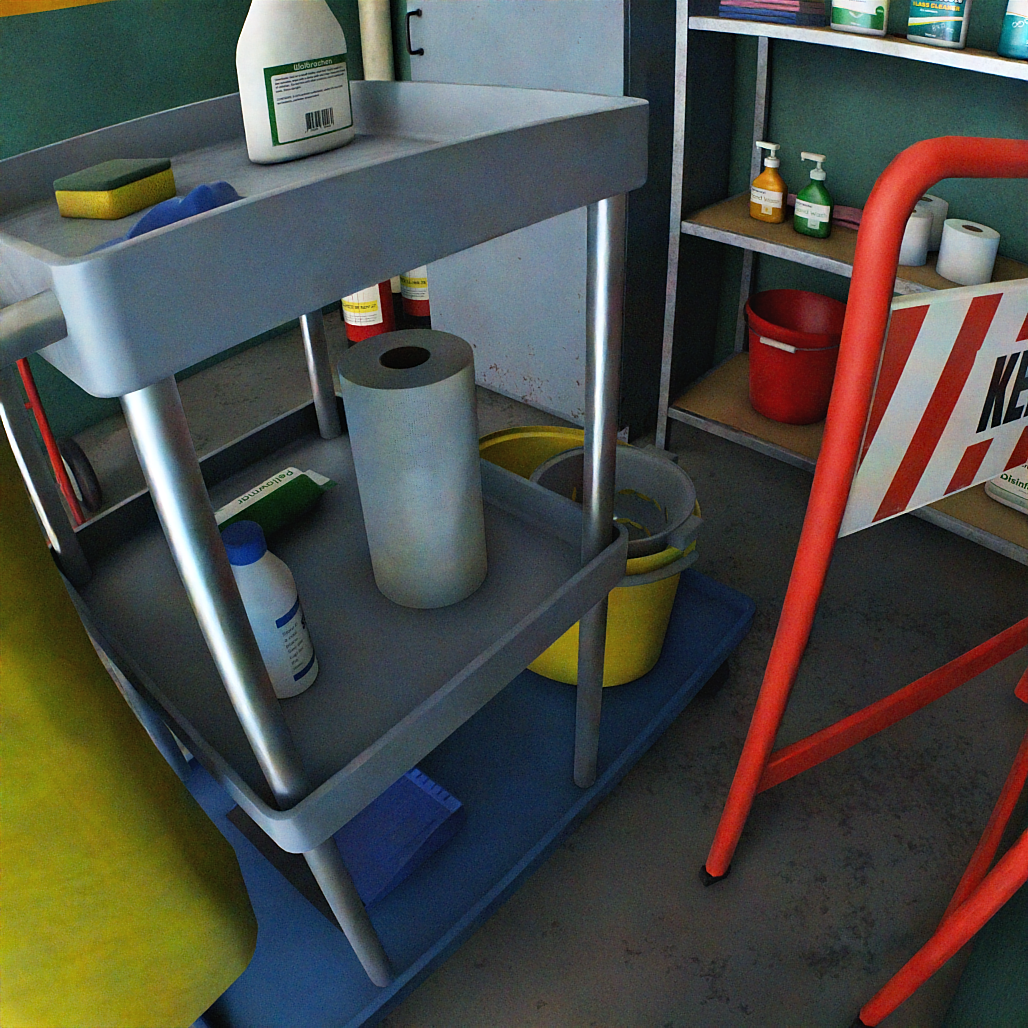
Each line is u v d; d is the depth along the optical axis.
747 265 1.871
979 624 1.382
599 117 0.472
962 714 1.214
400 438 0.620
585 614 0.791
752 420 1.733
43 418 1.530
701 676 1.122
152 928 0.504
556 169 0.461
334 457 0.942
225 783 0.554
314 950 0.816
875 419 0.586
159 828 0.482
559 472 1.108
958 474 0.684
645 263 1.662
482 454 1.196
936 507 1.459
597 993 0.895
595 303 0.593
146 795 0.464
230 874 0.578
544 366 1.886
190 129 0.693
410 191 0.383
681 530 0.970
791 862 1.031
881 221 0.474
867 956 0.897
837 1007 0.844
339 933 0.836
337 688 0.655
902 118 1.450
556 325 1.795
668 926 0.968
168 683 0.658
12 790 0.371
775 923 0.956
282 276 0.346
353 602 0.740
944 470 0.669
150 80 1.809
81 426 2.081
